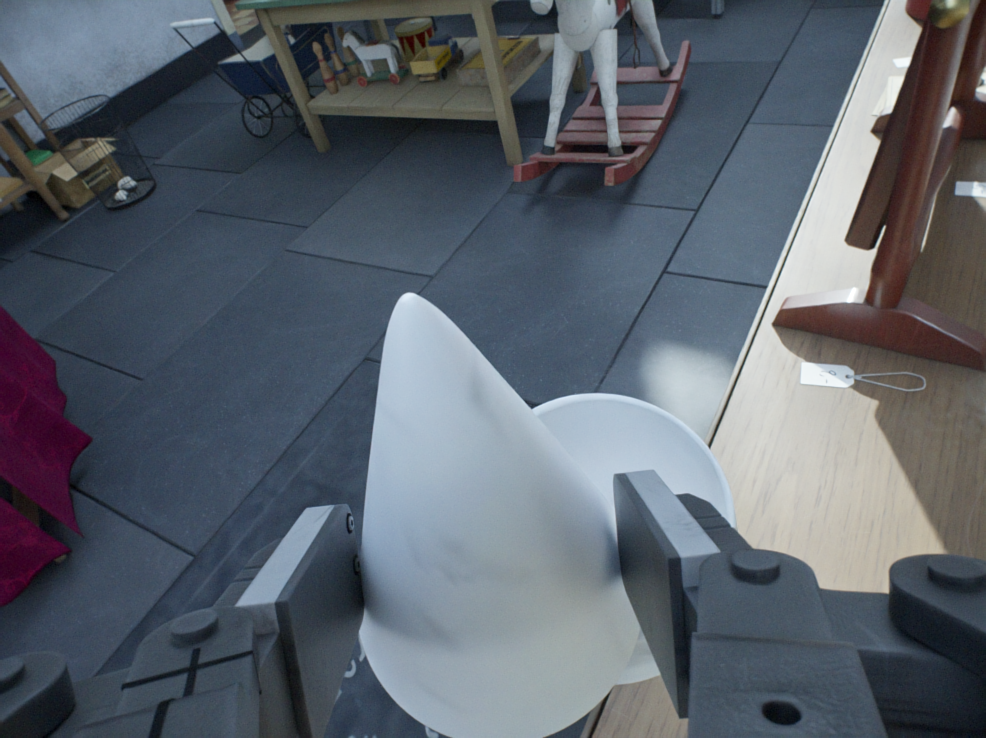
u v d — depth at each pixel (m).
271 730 0.076
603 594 0.111
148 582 1.469
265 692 0.075
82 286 2.506
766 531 0.428
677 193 2.046
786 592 0.068
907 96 0.402
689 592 0.080
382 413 0.074
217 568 1.452
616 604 0.118
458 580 0.089
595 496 0.114
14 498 1.543
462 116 2.352
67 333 2.293
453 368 0.067
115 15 3.541
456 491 0.077
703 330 1.620
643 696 0.376
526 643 0.101
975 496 0.412
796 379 0.506
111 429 1.872
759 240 1.806
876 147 0.689
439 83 2.524
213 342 2.055
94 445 1.840
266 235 2.455
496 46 2.106
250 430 1.738
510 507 0.082
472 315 1.860
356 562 0.116
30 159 3.143
